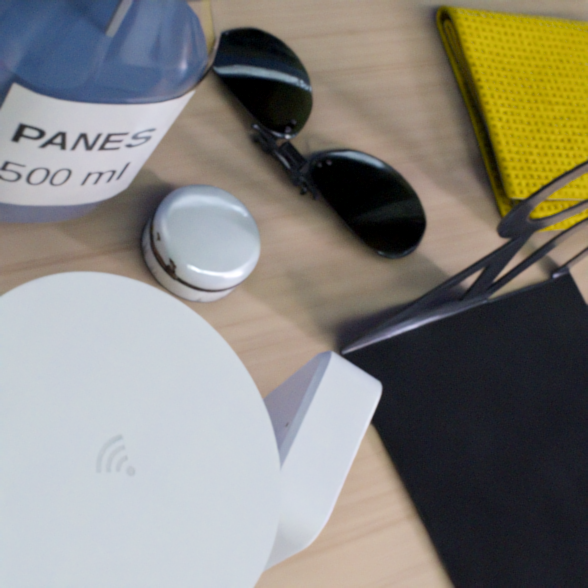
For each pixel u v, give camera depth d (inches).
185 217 19.76
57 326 13.05
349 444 17.03
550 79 25.50
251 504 13.74
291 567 19.02
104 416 13.05
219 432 13.79
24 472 12.35
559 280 23.75
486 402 21.79
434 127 24.10
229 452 13.78
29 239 19.36
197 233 19.71
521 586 20.55
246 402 14.11
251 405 14.13
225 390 14.00
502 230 17.87
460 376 21.78
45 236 19.50
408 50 24.68
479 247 23.34
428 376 21.48
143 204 20.53
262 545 13.66
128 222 20.27
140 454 13.15
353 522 19.81
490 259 19.45
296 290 21.15
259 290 20.83
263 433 14.11
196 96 21.91
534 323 23.03
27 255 19.23
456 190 23.67
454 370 21.77
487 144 24.39
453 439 21.17
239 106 22.23
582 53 26.32
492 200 23.98
